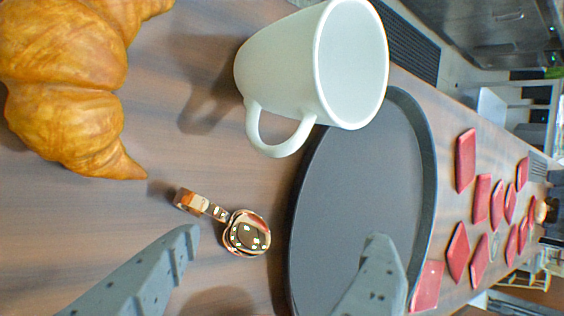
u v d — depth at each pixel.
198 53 0.268
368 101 0.271
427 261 0.625
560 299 5.249
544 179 1.497
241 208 0.315
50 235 0.210
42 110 0.165
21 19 0.153
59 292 0.216
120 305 0.078
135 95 0.238
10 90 0.170
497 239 1.014
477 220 0.810
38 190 0.203
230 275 0.314
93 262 0.229
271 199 0.341
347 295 0.081
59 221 0.213
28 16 0.153
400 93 0.466
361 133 0.434
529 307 4.983
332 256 0.416
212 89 0.281
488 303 5.444
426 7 2.522
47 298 0.212
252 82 0.265
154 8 0.217
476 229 0.858
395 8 2.545
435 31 3.019
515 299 5.109
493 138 0.883
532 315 5.435
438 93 0.604
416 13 2.721
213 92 0.282
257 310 0.343
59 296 0.217
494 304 5.433
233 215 0.295
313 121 0.236
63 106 0.168
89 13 0.170
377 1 2.344
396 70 0.490
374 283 0.085
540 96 5.523
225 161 0.297
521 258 1.353
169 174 0.262
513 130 5.499
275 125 0.334
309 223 0.379
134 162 0.225
